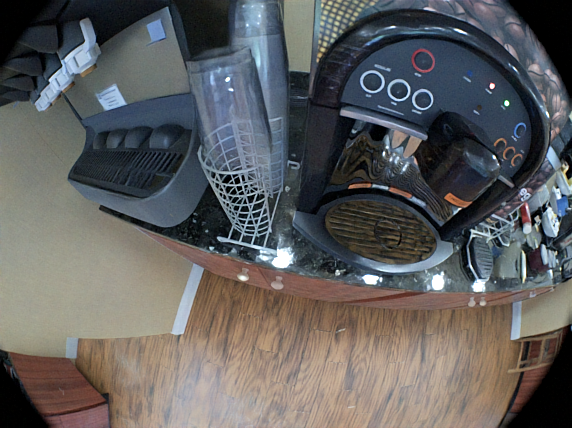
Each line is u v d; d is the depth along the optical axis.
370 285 0.292
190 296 1.024
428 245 0.296
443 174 0.135
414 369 0.740
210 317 1.015
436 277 0.283
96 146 0.258
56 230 0.243
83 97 0.175
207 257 0.481
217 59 0.180
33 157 0.143
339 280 0.299
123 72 0.146
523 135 0.069
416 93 0.122
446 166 0.128
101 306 0.392
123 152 0.240
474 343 0.694
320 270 0.309
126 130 0.262
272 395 0.758
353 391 0.735
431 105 0.125
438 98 0.114
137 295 0.586
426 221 0.322
